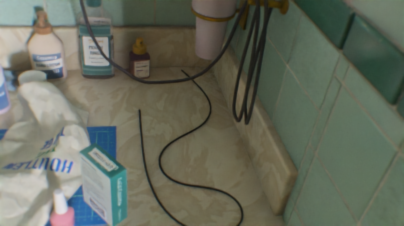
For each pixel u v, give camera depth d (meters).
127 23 0.869
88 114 0.781
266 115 0.678
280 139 0.633
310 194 0.543
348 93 0.446
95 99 0.820
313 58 0.516
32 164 0.620
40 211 0.566
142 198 0.635
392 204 0.384
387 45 0.375
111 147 0.712
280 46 0.611
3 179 0.602
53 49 0.806
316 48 0.507
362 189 0.430
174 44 0.912
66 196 0.591
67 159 0.621
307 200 0.552
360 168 0.431
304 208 0.562
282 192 0.602
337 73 0.465
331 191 0.490
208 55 0.768
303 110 0.549
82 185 0.638
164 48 0.912
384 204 0.396
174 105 0.835
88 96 0.826
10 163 0.647
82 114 0.759
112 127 0.754
